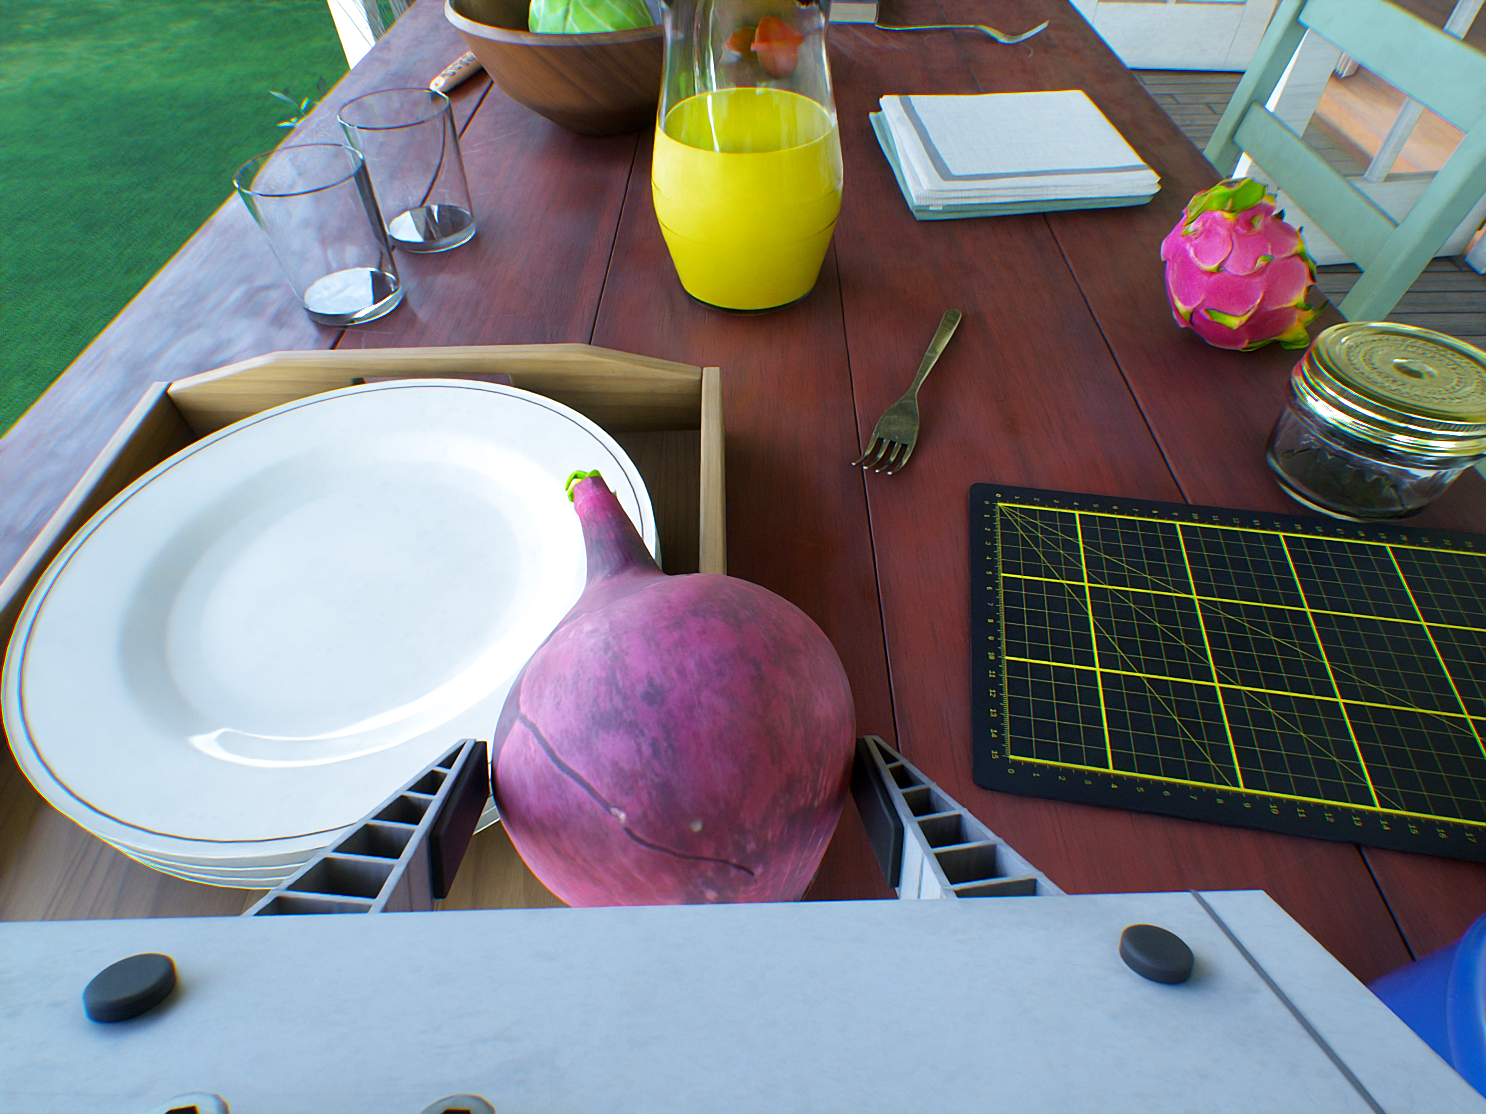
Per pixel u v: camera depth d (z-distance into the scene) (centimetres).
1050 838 31.5
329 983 6.9
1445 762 33.0
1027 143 69.1
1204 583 39.4
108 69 312.1
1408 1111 6.1
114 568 34.1
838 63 89.4
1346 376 38.4
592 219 65.9
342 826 26.2
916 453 46.4
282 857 26.4
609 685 13.8
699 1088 6.1
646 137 76.7
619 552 17.9
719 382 43.8
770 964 7.3
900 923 7.9
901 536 42.2
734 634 14.4
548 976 7.1
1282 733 33.9
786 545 41.9
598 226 65.1
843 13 98.0
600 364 43.2
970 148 68.7
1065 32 95.3
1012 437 47.3
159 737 28.9
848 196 68.0
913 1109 6.0
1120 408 48.9
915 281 58.9
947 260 60.8
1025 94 75.9
